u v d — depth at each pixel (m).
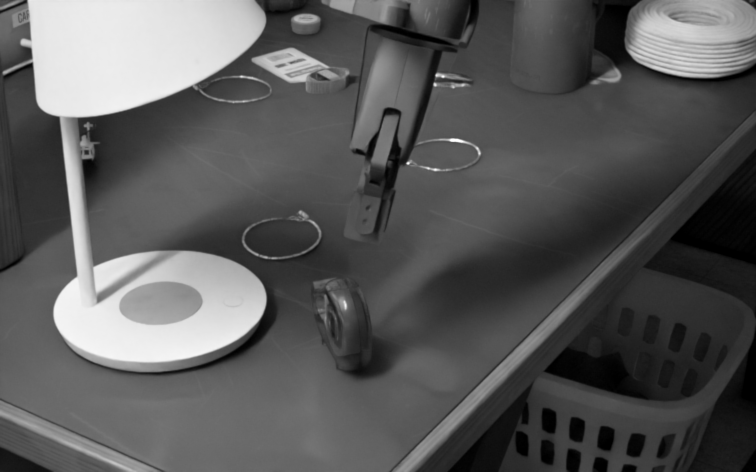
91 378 1.265
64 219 1.510
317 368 1.281
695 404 2.347
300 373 1.274
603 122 1.724
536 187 1.580
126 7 1.126
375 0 1.161
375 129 1.199
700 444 2.698
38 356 1.294
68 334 1.295
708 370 2.671
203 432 1.201
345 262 1.439
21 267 1.426
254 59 1.871
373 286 1.401
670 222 1.545
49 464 1.211
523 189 1.576
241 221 1.509
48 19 1.148
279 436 1.197
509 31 1.971
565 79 1.786
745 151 1.714
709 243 3.329
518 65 1.799
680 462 2.499
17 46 1.887
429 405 1.235
